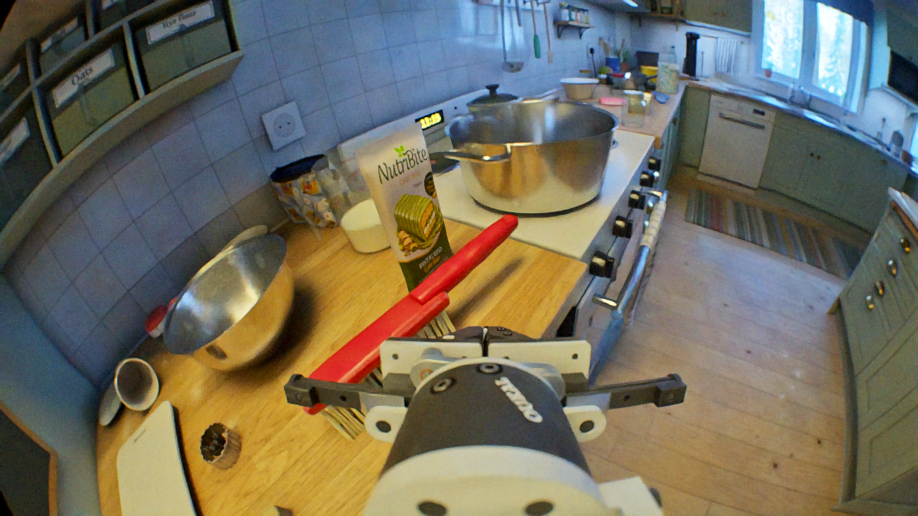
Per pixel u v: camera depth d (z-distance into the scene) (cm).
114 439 15.6
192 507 12.7
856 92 103.6
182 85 21.6
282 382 27.0
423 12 65.5
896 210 47.3
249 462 19.3
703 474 73.0
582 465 5.4
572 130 56.3
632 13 198.3
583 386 11.2
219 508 14.6
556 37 123.0
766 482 60.2
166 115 28.8
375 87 65.1
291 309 29.8
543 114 57.7
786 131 150.4
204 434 18.2
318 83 52.9
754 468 66.6
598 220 43.1
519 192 42.0
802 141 143.8
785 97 163.5
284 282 28.0
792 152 155.5
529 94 120.6
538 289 34.0
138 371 25.4
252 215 51.1
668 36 205.8
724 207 195.3
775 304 119.9
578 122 54.4
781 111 145.0
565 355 11.9
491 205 46.5
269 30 38.4
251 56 38.2
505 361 9.4
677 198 212.2
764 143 169.0
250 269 34.6
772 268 139.7
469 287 35.7
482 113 55.8
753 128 169.3
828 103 132.1
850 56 92.3
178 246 38.2
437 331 27.9
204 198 41.0
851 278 83.9
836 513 32.4
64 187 12.4
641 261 54.1
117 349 27.0
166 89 18.9
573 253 38.2
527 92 118.9
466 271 28.5
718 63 189.4
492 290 34.8
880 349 48.3
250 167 47.6
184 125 32.7
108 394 20.4
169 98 22.7
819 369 83.5
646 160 65.8
